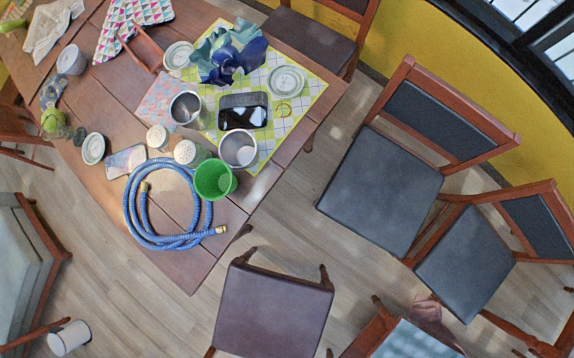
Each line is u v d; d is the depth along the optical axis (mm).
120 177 579
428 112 711
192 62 552
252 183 572
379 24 956
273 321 827
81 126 596
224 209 568
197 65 562
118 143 588
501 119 905
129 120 593
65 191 1351
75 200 1344
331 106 587
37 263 977
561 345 578
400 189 944
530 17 1457
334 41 922
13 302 875
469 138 690
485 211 1301
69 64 555
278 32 929
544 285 1241
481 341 1221
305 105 585
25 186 1362
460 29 702
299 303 833
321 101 588
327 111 586
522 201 698
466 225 926
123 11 623
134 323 1265
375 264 1287
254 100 580
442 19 720
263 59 590
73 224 1328
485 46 686
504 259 907
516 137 574
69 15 610
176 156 481
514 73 676
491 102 876
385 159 956
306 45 921
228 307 834
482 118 593
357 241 1301
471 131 659
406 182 946
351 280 1281
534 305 1230
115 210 571
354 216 938
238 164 554
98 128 594
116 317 1269
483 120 596
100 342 1249
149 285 1289
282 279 848
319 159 1343
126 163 573
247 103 579
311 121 584
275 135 580
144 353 1245
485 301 891
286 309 831
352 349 1092
